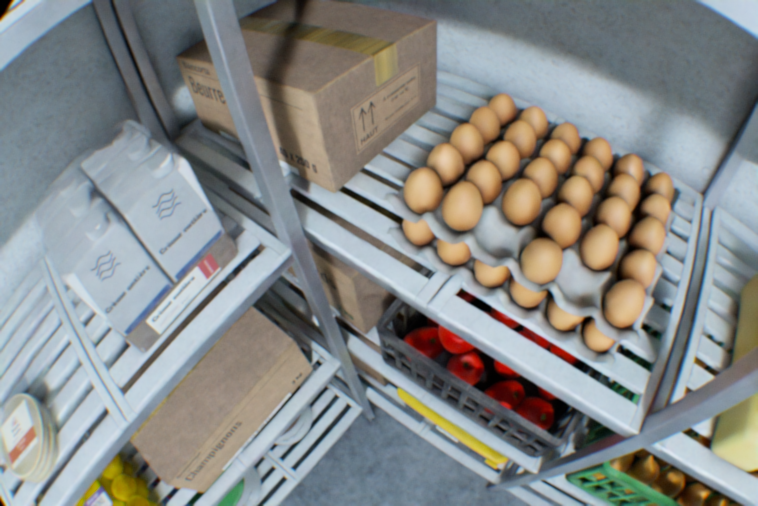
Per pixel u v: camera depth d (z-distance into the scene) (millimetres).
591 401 384
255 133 375
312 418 1200
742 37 323
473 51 695
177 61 576
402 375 845
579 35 531
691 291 448
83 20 420
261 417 761
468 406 784
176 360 438
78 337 459
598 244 368
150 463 588
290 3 648
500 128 525
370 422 1394
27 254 527
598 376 639
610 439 435
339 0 785
